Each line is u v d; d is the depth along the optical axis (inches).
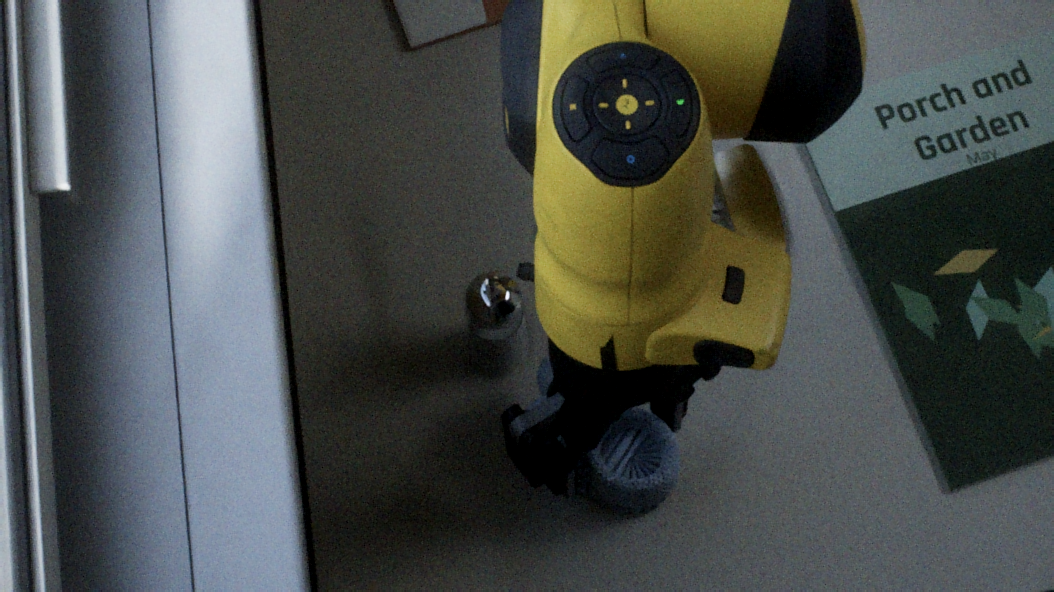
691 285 49.81
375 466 59.98
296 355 61.23
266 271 48.94
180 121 50.36
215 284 48.85
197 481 47.18
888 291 61.23
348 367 61.06
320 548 59.17
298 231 62.61
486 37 64.73
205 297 48.74
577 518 59.29
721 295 50.74
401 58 64.55
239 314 48.57
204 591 46.28
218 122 50.32
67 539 46.78
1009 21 64.48
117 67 50.94
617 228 46.81
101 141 50.24
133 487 47.17
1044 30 64.34
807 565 58.63
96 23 51.38
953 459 59.39
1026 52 63.86
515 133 49.30
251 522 46.81
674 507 59.33
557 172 46.59
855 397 60.33
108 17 51.43
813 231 62.18
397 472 59.90
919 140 62.91
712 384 60.59
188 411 47.77
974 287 61.21
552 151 46.48
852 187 62.42
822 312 61.27
